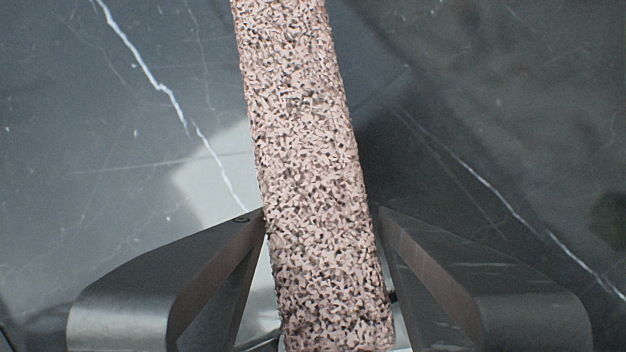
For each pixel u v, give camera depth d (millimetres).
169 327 71
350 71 332
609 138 302
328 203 130
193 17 354
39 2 375
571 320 67
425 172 316
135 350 71
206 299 89
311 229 129
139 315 70
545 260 299
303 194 132
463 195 311
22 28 374
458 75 321
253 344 320
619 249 294
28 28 374
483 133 314
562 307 69
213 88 345
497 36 320
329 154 133
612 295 291
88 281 342
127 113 353
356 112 328
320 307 123
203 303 87
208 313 111
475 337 71
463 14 325
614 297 291
